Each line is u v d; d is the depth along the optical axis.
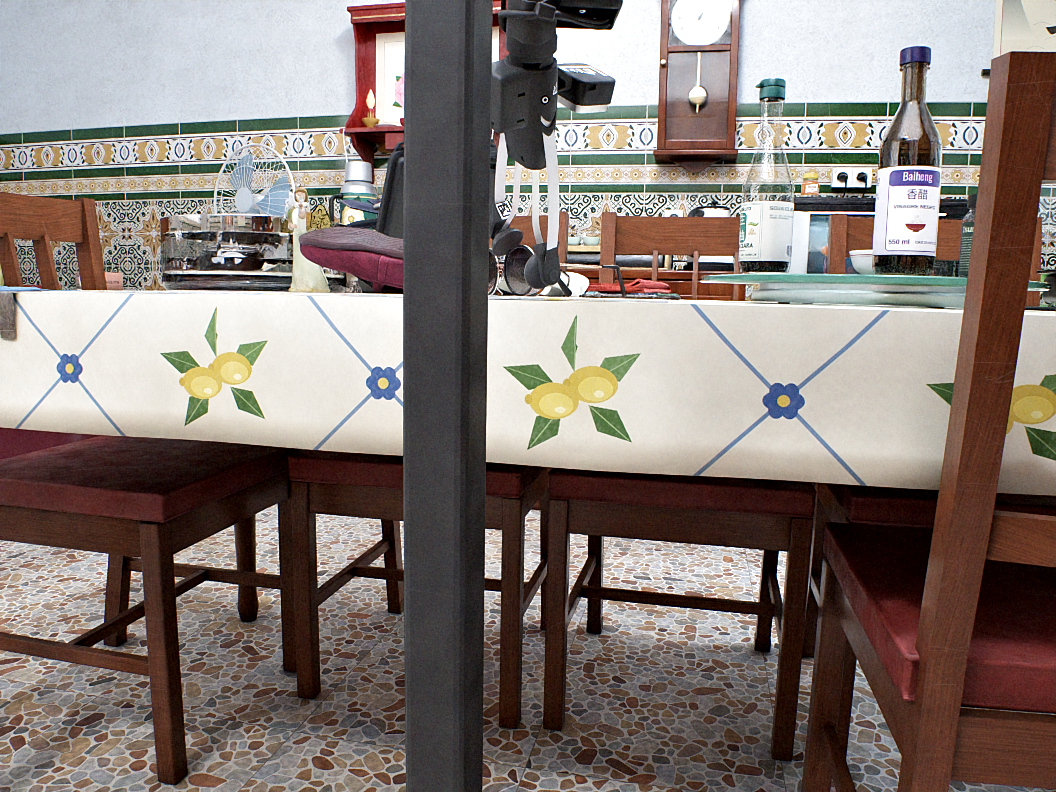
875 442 0.653
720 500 1.238
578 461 0.699
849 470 0.659
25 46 3.424
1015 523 0.587
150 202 3.373
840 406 0.658
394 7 2.907
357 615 1.840
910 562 0.877
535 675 1.568
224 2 3.193
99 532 1.155
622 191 2.943
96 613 1.796
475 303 0.418
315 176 3.195
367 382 0.739
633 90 2.896
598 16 0.668
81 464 1.274
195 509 1.214
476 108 0.403
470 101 0.396
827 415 0.661
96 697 1.423
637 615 1.875
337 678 1.534
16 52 3.438
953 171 2.690
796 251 1.166
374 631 1.755
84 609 1.816
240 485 1.308
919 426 0.644
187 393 0.789
